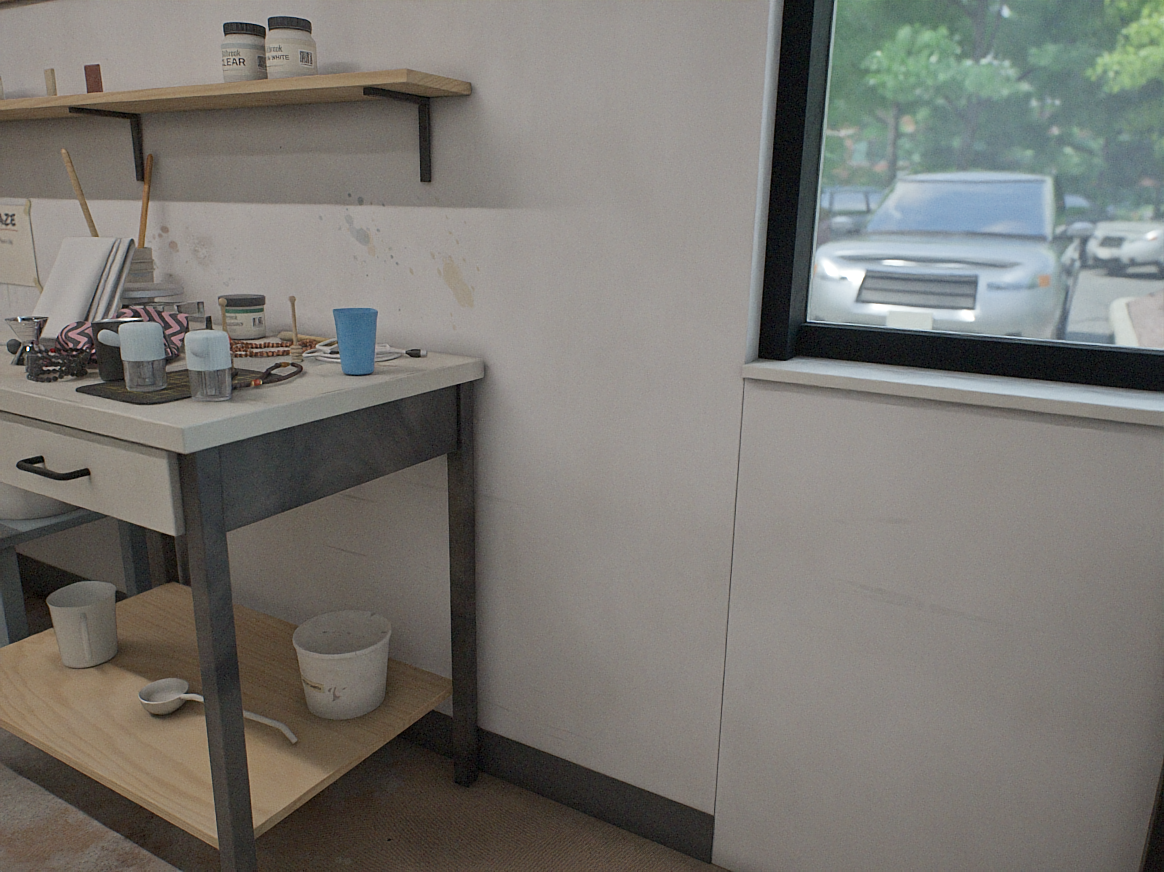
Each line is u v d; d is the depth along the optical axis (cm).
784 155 126.4
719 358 132.4
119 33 185.2
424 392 141.1
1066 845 121.9
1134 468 107.9
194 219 185.9
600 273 139.5
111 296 156.5
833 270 671.7
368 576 182.5
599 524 150.1
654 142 130.2
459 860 153.2
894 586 126.3
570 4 132.2
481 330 153.9
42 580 252.3
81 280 154.7
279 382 129.4
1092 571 112.7
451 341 157.8
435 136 150.0
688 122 126.9
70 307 152.0
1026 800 123.4
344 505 181.5
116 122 192.0
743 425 132.8
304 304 174.7
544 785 169.3
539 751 168.1
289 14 160.5
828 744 137.1
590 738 161.4
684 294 133.0
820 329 135.7
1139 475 107.7
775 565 135.1
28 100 179.3
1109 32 2049.5
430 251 155.8
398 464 140.9
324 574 189.4
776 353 133.4
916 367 129.8
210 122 177.1
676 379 136.8
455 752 171.6
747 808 147.3
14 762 177.2
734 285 128.7
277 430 118.2
